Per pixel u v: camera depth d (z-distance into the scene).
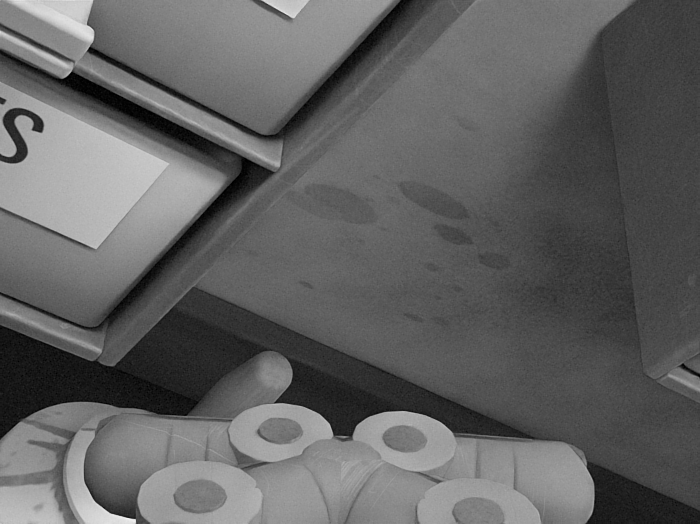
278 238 0.611
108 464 0.225
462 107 0.539
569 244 0.604
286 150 0.290
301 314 0.656
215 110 0.281
